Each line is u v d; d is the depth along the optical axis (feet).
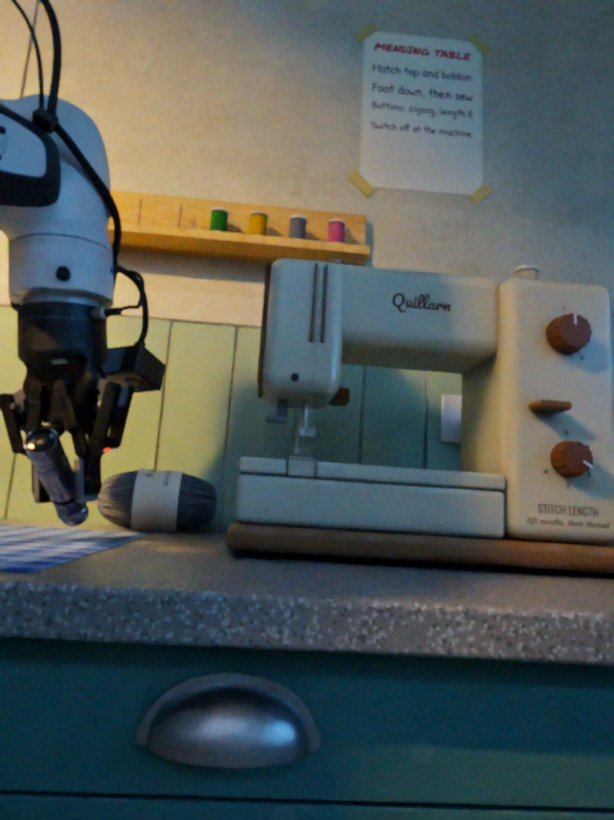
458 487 1.601
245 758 0.911
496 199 2.948
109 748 0.978
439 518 1.573
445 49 3.079
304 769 0.996
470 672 1.047
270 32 3.018
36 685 0.986
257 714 0.949
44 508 2.488
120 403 1.502
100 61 2.909
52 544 1.502
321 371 1.655
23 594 0.907
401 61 3.044
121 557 1.329
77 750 0.974
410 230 2.878
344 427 2.658
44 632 0.900
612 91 3.123
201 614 0.923
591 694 1.058
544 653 0.955
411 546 1.505
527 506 1.598
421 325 1.722
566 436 1.644
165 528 2.265
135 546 1.611
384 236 2.861
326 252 2.629
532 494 1.606
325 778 0.997
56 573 1.024
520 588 1.242
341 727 1.013
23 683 0.985
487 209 2.934
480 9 3.150
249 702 0.964
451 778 1.013
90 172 1.517
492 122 3.028
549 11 3.184
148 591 0.926
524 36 3.141
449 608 0.959
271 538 1.480
